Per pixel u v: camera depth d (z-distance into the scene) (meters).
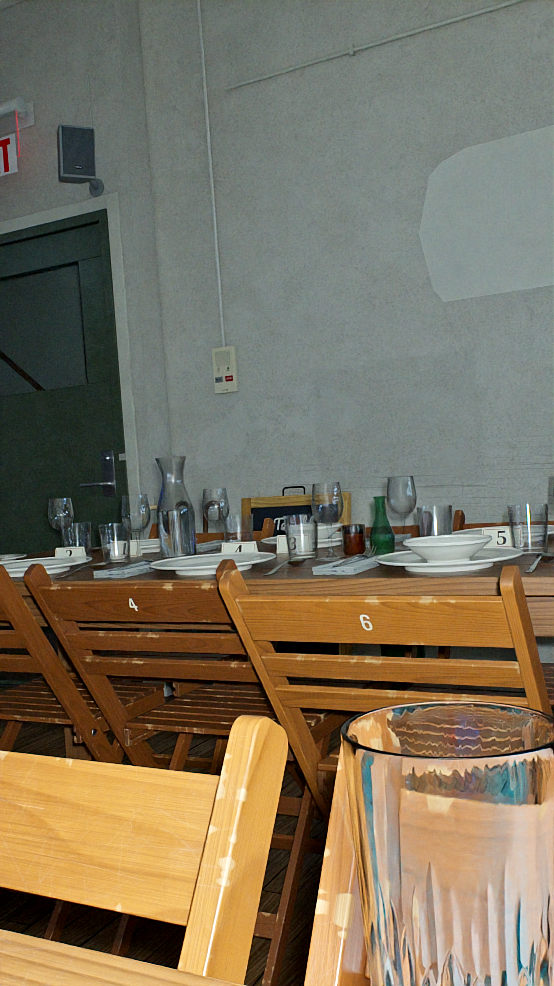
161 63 4.000
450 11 3.404
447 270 3.465
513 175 3.332
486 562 1.549
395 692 1.355
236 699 2.053
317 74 3.664
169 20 3.969
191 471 4.053
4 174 4.065
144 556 2.385
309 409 3.768
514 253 3.346
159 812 0.551
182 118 3.967
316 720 1.849
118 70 3.904
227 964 0.476
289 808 2.264
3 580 1.753
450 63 3.415
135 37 4.004
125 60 3.927
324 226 3.689
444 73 3.428
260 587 1.689
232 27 3.829
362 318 3.637
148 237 4.016
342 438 3.707
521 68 3.298
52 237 4.128
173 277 4.037
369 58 3.560
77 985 0.359
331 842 0.453
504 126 3.337
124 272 3.951
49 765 0.606
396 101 3.520
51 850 0.571
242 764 0.508
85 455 4.114
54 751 3.262
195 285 3.987
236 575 1.358
